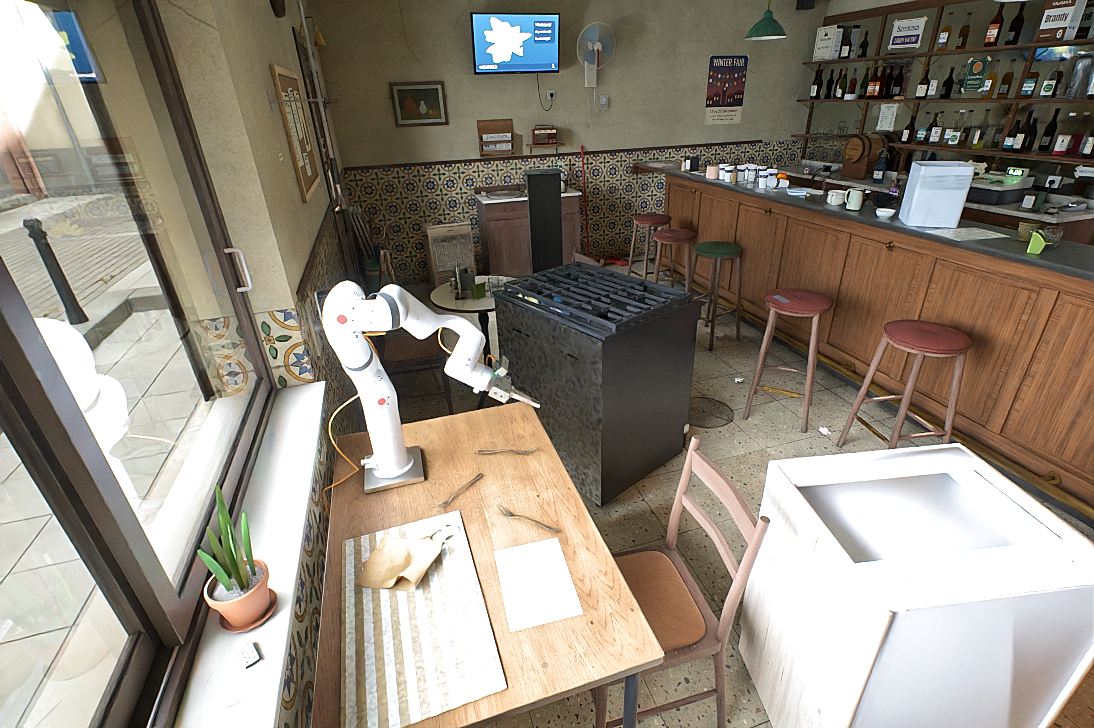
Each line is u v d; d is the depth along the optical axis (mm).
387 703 1028
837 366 3337
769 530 1580
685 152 6040
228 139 1479
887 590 1139
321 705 1033
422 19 4734
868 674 1176
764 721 1675
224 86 1426
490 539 1405
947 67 4738
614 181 5926
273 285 1675
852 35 5592
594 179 5845
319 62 4506
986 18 4382
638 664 1087
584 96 5441
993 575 1165
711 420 3198
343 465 1709
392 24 4682
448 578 1290
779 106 6158
